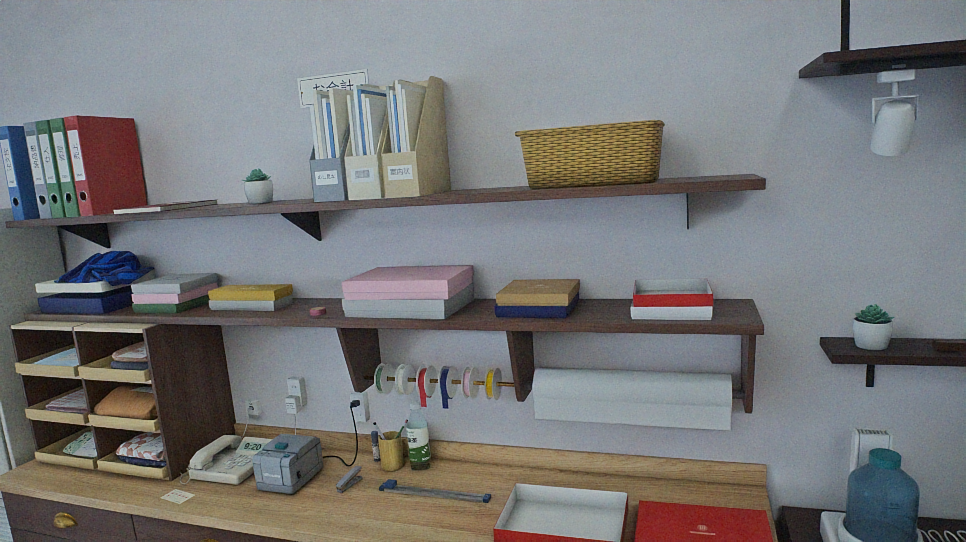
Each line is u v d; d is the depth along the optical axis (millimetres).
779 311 1592
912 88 1407
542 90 1671
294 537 1631
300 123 1916
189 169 2080
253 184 1824
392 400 2007
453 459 1960
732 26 1499
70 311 2056
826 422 1608
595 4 1587
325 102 1619
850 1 1412
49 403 2127
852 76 1441
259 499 1799
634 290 1546
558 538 1445
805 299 1567
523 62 1672
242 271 2093
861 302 1528
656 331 1441
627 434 1784
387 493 1787
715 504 1609
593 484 1756
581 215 1703
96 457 2038
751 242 1582
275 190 1991
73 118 1877
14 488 1973
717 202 1589
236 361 2176
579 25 1609
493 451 1911
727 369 1661
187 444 2008
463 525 1601
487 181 1767
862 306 1529
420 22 1738
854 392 1573
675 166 1603
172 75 2030
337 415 2086
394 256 1904
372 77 1814
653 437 1761
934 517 1568
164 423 1919
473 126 1749
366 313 1700
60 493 1904
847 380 1573
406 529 1601
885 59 1194
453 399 1937
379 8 1767
